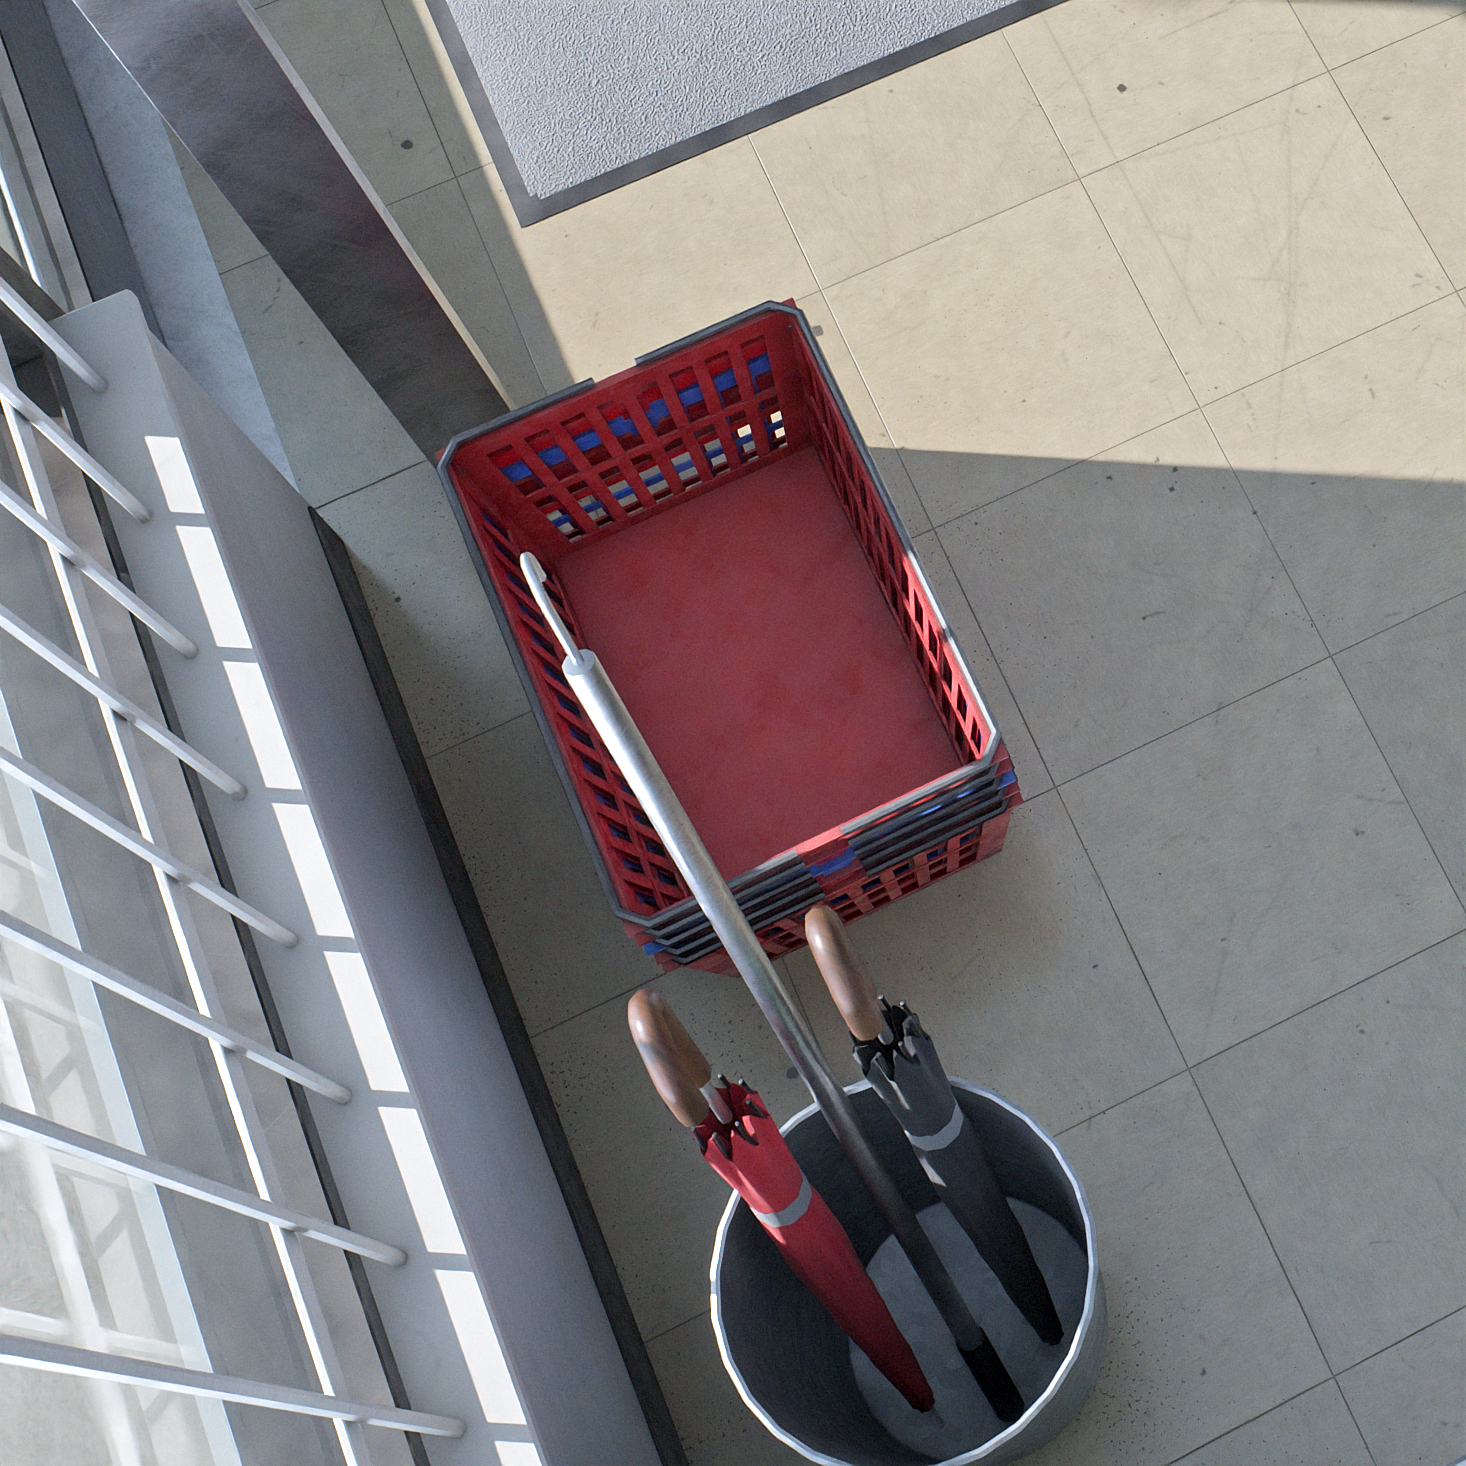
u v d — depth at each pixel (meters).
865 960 2.578
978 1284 2.452
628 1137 2.509
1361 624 2.719
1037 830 2.631
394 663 2.700
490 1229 2.068
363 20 3.011
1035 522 2.764
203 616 2.121
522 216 2.908
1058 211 2.914
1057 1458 2.395
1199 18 3.015
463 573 2.740
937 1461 2.383
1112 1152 2.505
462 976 2.389
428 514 2.766
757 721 2.523
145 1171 1.484
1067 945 2.584
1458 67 2.989
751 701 2.531
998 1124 2.136
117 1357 1.325
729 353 2.454
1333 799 2.644
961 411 2.816
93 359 2.212
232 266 2.884
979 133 2.953
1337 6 3.022
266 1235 1.899
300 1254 1.725
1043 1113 2.519
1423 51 2.998
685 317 2.860
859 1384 2.416
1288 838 2.628
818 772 2.503
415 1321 1.904
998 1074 2.534
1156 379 2.831
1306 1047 2.545
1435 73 2.986
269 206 2.203
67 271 2.613
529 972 2.572
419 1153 1.951
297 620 2.374
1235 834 2.630
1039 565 2.745
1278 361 2.840
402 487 2.779
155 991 1.629
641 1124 2.514
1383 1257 2.467
